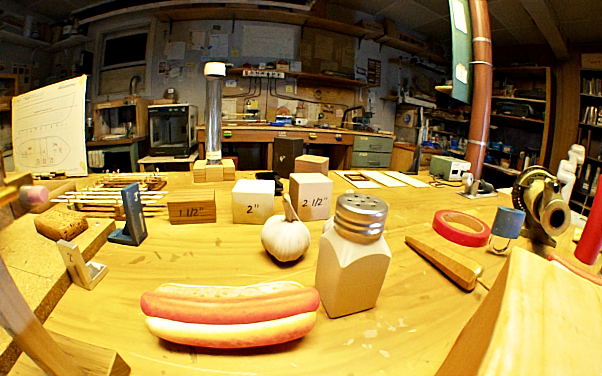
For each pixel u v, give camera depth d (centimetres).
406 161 189.1
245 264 21.9
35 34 82.3
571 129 101.9
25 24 64.7
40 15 84.7
